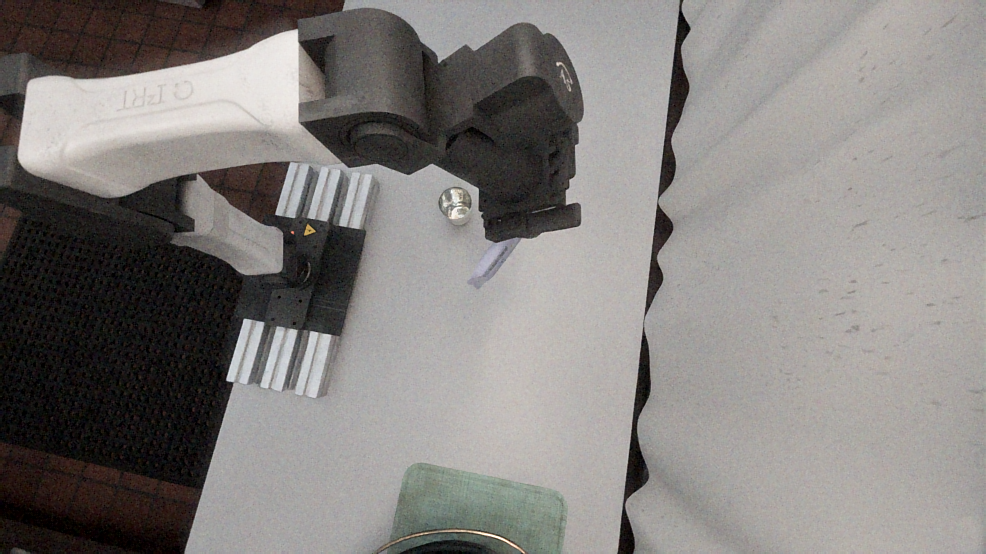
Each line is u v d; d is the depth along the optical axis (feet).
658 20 2.681
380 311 2.367
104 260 5.227
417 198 2.494
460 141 0.882
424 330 2.338
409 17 2.743
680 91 5.470
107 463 4.754
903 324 0.830
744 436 1.322
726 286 1.556
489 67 0.750
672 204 2.301
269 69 0.716
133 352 4.989
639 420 2.189
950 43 0.873
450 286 2.383
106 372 4.949
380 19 0.718
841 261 1.027
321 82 0.791
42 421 4.863
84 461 4.780
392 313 2.363
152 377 4.925
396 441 2.227
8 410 4.922
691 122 2.249
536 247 2.412
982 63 0.776
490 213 1.222
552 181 1.120
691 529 1.618
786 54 1.500
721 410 1.500
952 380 0.733
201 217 1.215
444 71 0.824
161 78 0.749
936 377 0.760
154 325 5.045
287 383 2.215
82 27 5.954
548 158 1.121
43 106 0.762
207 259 5.217
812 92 1.253
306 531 2.154
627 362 2.270
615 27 2.681
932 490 0.751
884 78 1.030
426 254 2.424
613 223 2.426
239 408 2.286
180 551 4.569
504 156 0.993
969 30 0.836
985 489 0.675
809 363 1.076
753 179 1.581
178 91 0.731
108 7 6.008
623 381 2.252
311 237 2.272
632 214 2.433
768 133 1.472
